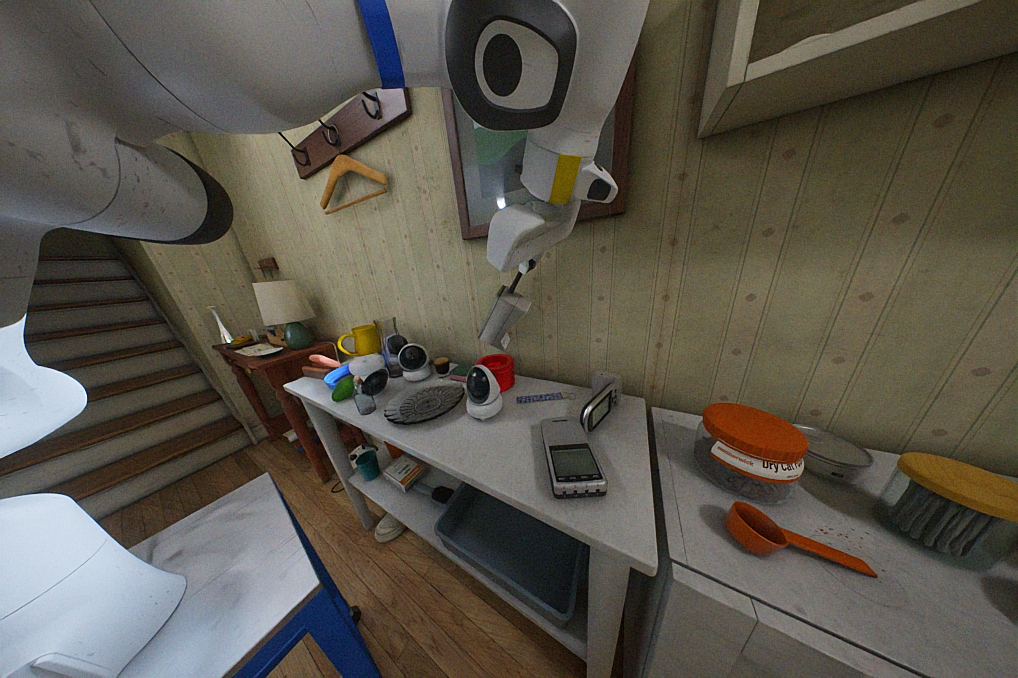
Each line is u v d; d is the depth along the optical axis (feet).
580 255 1.678
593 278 1.686
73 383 0.946
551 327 1.985
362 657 1.328
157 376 5.269
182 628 0.983
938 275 0.995
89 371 4.824
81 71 0.499
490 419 1.652
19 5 0.435
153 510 3.957
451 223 2.133
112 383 5.052
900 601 0.720
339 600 2.166
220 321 4.614
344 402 2.053
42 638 0.774
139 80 0.522
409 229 2.415
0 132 0.457
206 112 0.594
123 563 0.960
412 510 2.540
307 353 3.708
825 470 1.098
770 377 1.383
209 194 0.803
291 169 3.101
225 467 4.776
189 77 0.529
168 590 1.056
